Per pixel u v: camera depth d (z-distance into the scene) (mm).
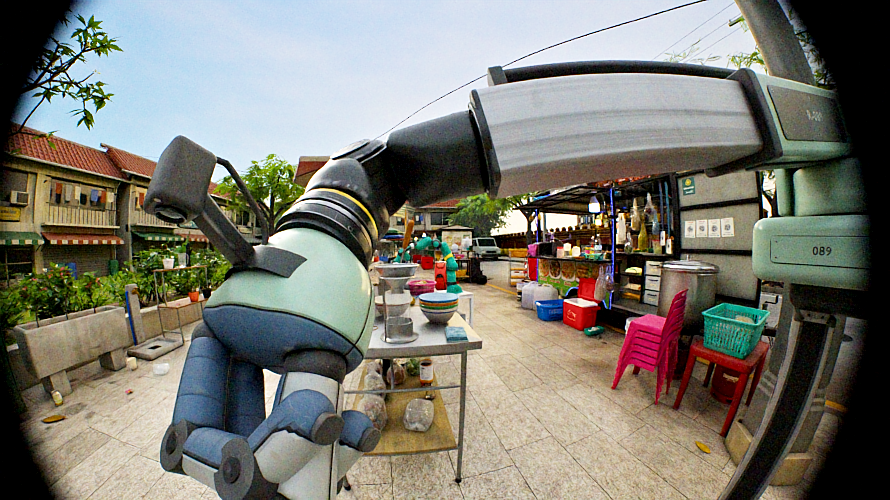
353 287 82
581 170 134
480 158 141
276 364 74
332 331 68
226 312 67
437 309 833
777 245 121
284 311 65
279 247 85
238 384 75
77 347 669
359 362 82
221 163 68
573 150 121
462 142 138
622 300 2472
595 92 113
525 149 128
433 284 1452
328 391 60
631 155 113
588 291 2741
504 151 131
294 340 63
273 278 73
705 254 1229
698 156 106
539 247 3683
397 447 765
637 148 111
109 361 982
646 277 2177
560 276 3431
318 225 102
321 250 89
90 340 799
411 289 1466
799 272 94
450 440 803
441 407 1031
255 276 73
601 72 135
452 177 151
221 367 67
